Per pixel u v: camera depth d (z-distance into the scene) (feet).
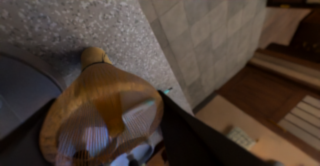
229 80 8.370
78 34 0.399
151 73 0.653
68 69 0.439
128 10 0.435
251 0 5.172
